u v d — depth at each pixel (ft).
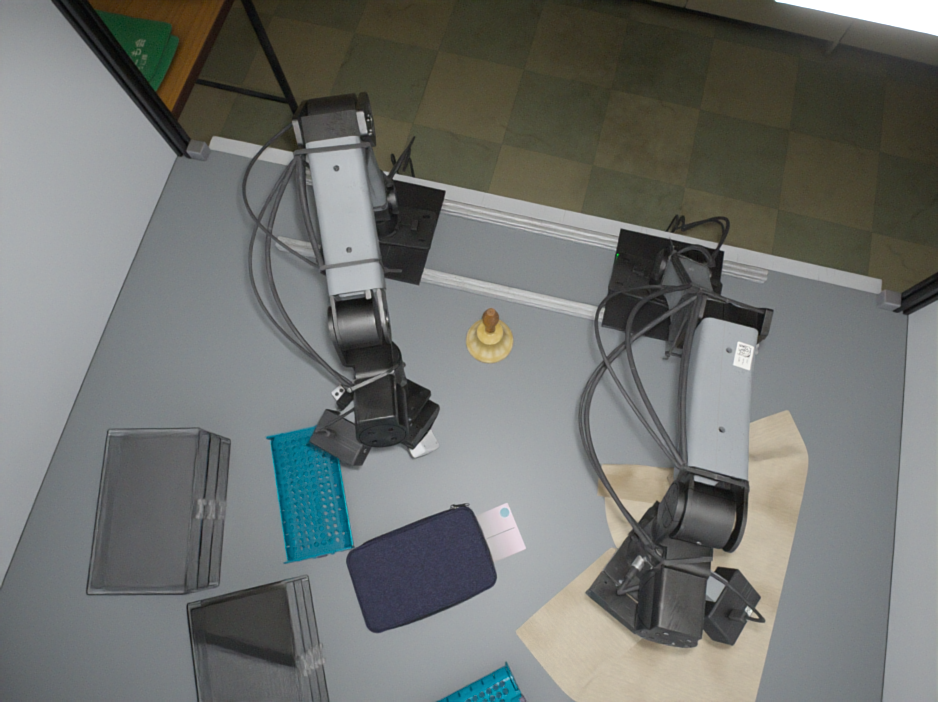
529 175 6.751
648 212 6.638
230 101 6.995
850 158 6.829
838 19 6.634
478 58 7.157
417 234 3.727
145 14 4.439
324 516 3.292
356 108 2.264
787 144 6.873
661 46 7.214
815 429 3.542
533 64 7.138
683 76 7.104
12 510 3.267
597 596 2.384
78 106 3.102
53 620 3.253
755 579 3.320
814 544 3.373
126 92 3.397
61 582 3.305
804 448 3.506
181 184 3.947
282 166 3.982
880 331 3.700
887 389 3.605
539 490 3.447
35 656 3.205
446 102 6.996
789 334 3.693
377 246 2.342
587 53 7.182
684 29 7.282
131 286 3.760
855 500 3.436
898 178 6.766
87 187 3.294
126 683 3.174
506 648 3.231
